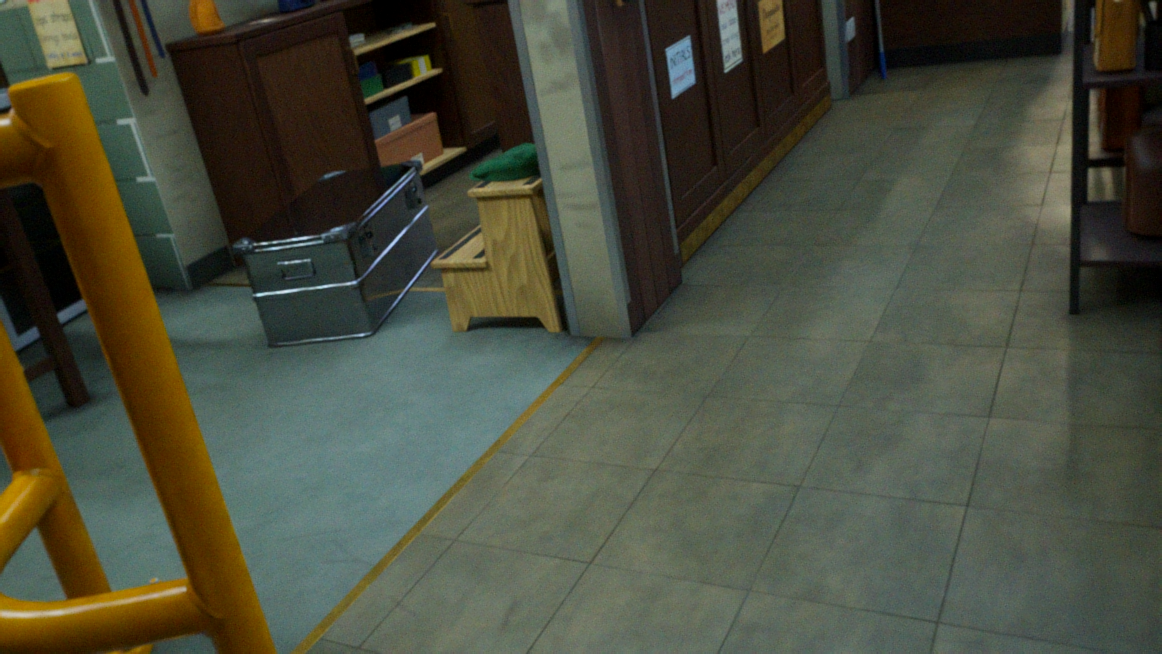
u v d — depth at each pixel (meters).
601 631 1.796
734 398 2.473
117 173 4.039
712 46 3.500
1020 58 5.068
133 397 1.284
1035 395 2.231
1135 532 1.771
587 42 2.601
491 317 3.242
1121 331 2.415
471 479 2.354
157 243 4.103
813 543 1.909
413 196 3.718
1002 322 2.568
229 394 3.071
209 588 1.393
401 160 4.782
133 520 2.475
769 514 2.017
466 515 2.220
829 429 2.262
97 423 3.058
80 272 1.225
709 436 2.330
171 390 1.303
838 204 3.604
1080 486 1.915
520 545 2.080
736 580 1.854
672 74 3.240
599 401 2.586
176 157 4.030
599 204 2.761
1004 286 2.754
